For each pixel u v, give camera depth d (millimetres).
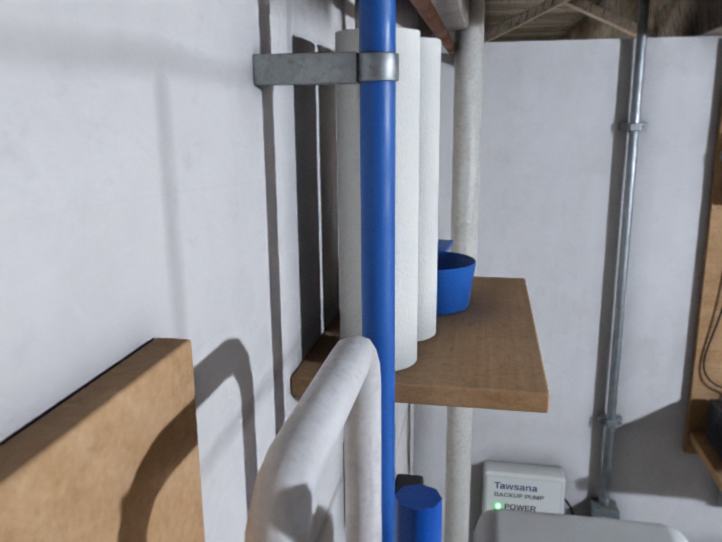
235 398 399
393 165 412
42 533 196
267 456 244
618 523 511
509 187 1357
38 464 194
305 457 239
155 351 278
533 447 1472
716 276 1304
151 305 294
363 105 404
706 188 1289
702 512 1433
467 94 1137
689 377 1375
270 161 449
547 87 1302
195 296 339
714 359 1340
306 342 557
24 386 214
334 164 638
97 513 225
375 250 419
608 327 1383
